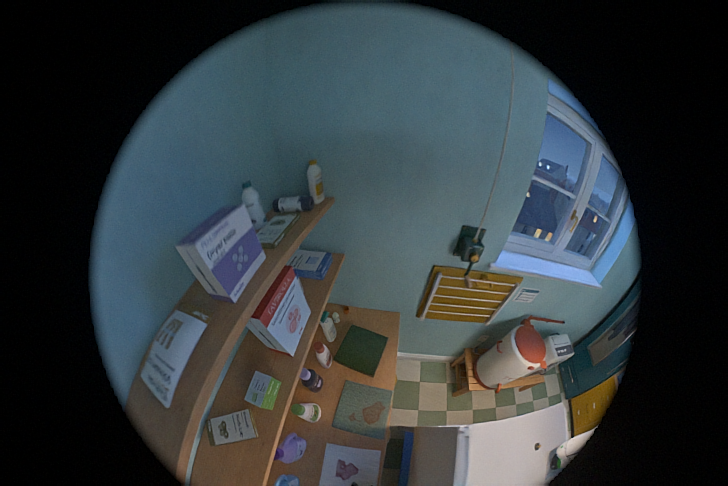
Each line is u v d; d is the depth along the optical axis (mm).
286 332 482
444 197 624
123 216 125
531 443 498
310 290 739
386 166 586
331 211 762
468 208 629
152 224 207
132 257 166
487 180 529
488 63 216
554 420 537
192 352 216
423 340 1454
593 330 979
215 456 239
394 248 846
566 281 679
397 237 800
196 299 307
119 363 102
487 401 1344
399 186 633
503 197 552
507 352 891
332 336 1015
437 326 1263
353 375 899
